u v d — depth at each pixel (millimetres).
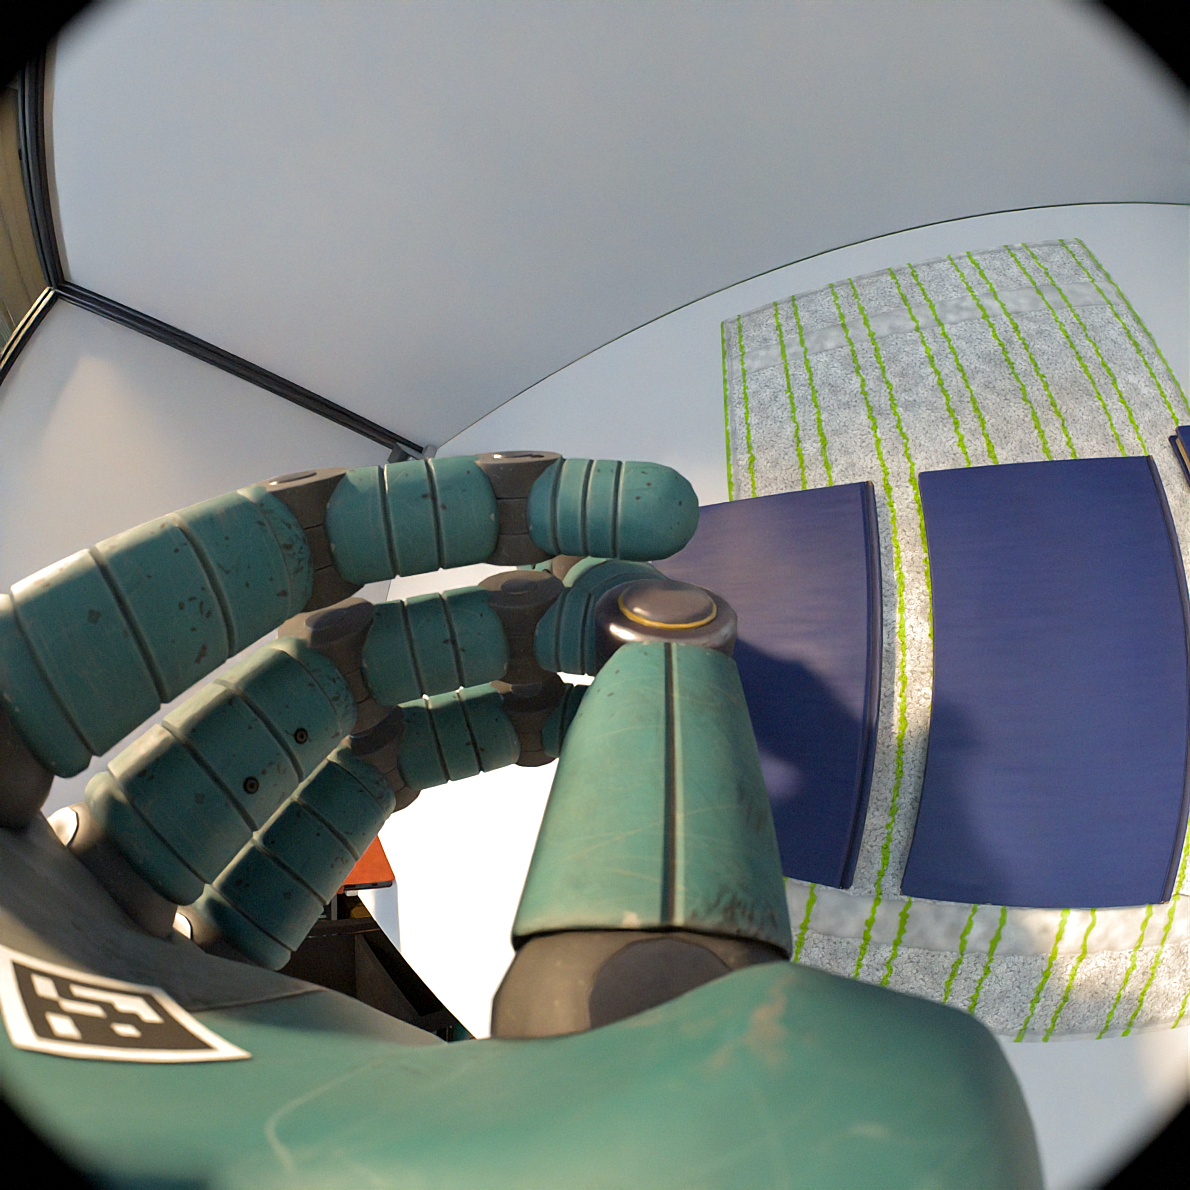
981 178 112
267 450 436
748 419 240
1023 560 114
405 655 94
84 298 175
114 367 248
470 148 180
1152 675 64
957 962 88
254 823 56
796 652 176
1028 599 111
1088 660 87
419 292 319
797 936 139
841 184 169
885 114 106
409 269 290
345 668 87
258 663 71
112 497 273
